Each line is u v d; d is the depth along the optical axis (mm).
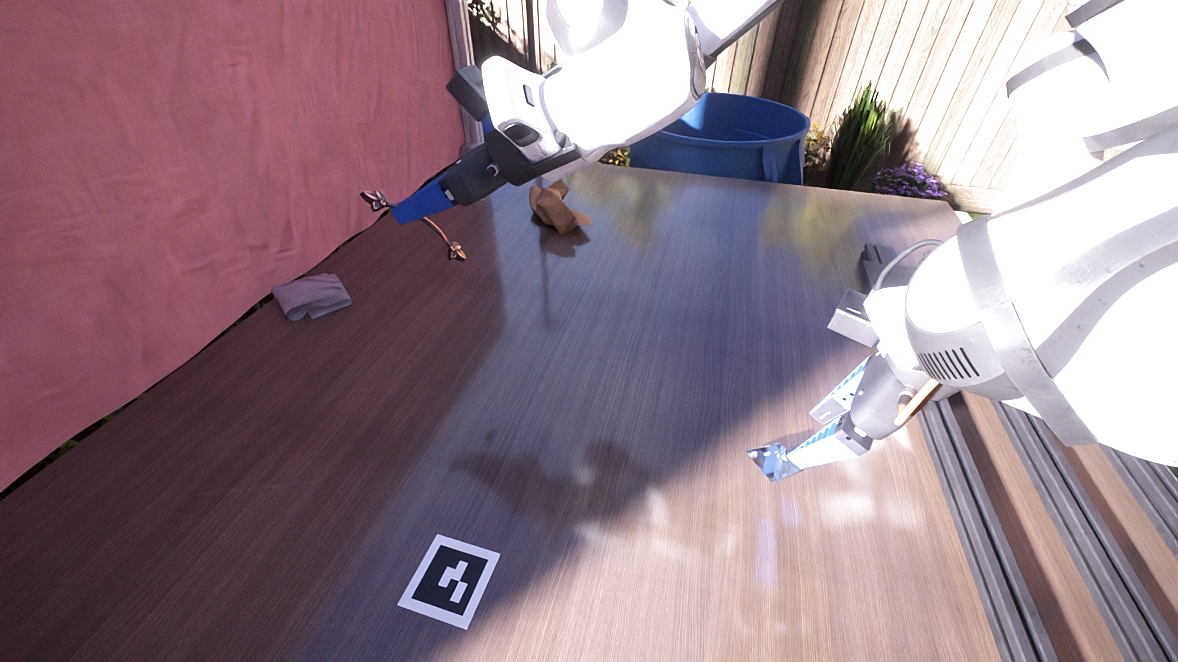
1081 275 201
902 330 347
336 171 942
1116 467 586
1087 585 477
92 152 568
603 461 588
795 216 1123
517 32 2934
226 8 685
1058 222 215
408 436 613
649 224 1081
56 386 578
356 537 509
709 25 498
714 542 510
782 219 1110
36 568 480
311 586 470
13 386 542
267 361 717
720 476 574
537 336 771
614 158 2950
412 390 675
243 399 658
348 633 439
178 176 671
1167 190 184
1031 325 214
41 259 538
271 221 819
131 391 651
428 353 736
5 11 482
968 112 2605
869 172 2912
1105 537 489
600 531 518
